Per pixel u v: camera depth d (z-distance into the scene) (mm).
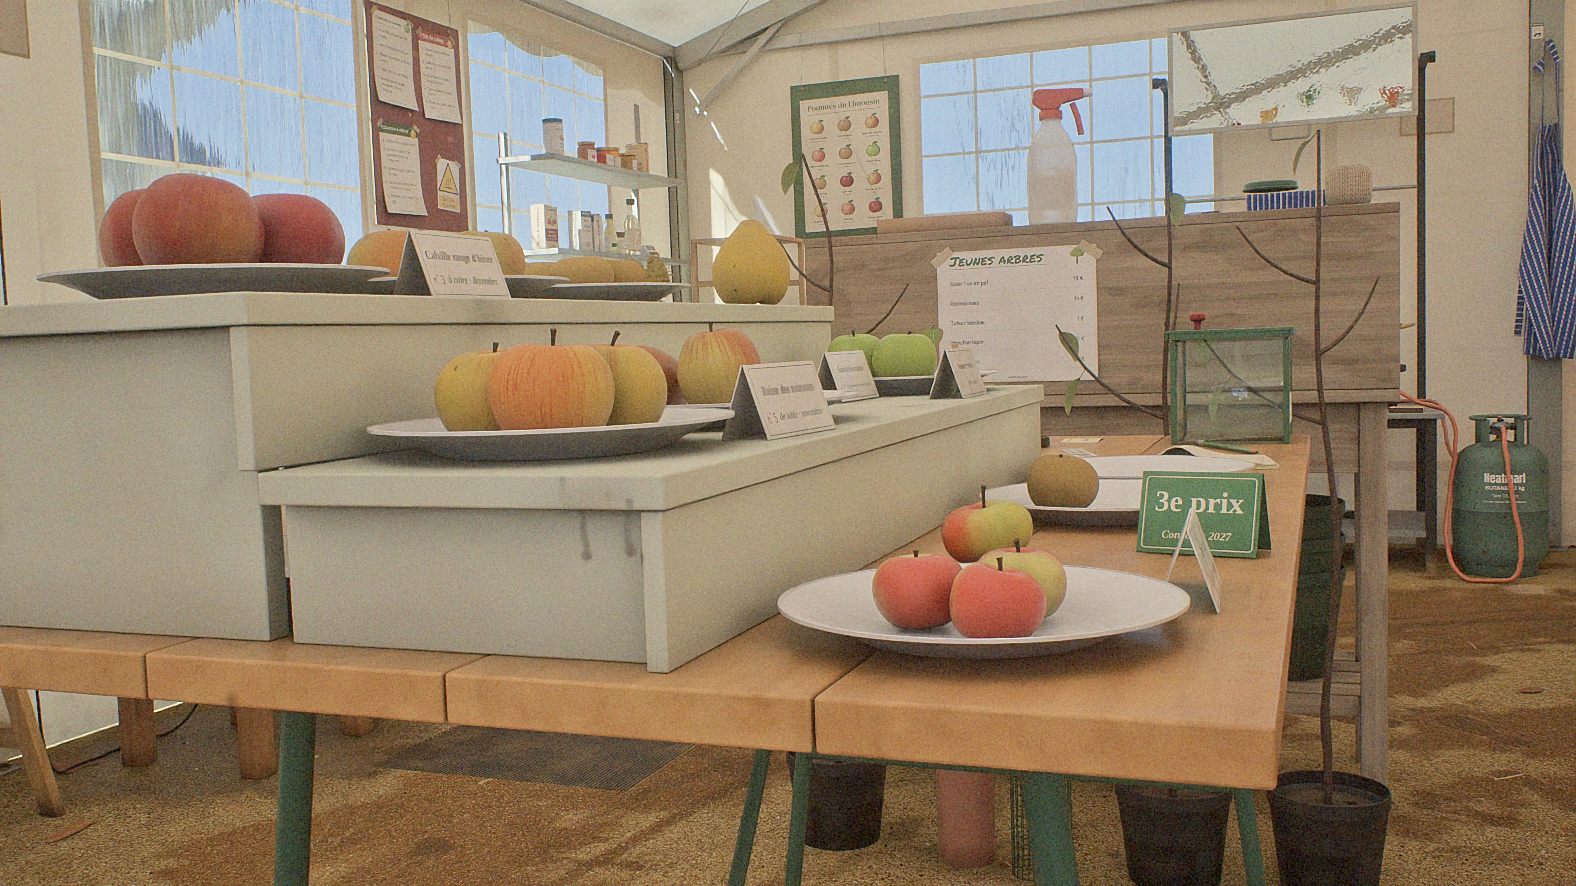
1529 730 3098
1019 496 1277
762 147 6559
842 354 1369
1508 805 2632
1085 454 1806
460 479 725
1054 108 2643
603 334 1158
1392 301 2402
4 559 880
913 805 2752
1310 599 2679
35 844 2711
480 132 5150
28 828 2806
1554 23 5282
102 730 3533
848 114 6368
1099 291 2582
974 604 711
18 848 2692
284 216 930
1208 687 632
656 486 683
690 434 965
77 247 3486
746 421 915
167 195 856
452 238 1011
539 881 2430
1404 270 5597
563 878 2440
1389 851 2427
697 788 2905
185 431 817
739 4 6372
